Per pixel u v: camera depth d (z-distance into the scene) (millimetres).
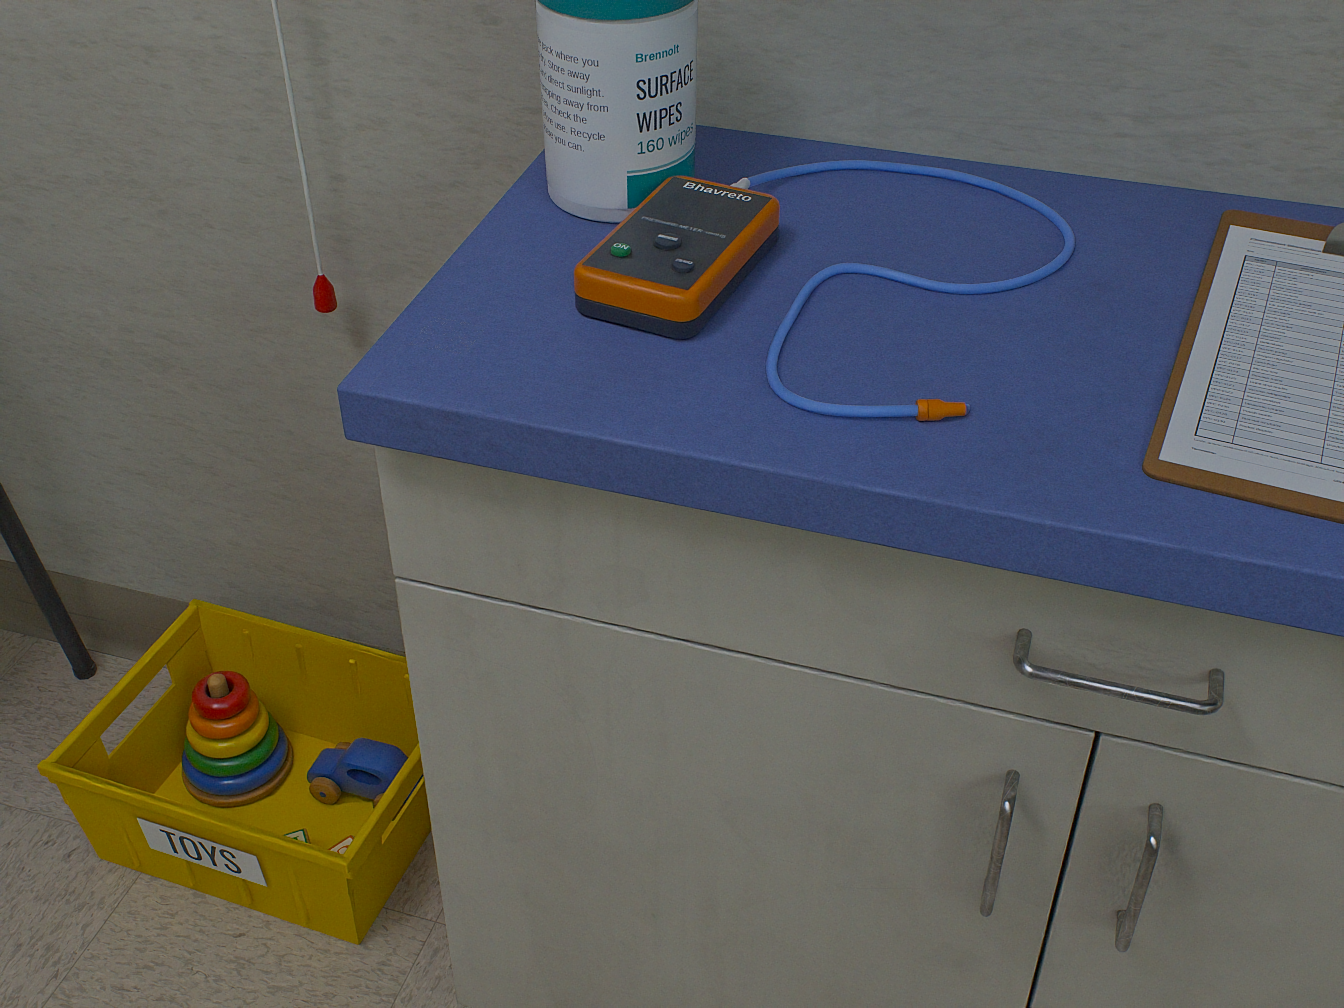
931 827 956
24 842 1534
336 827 1540
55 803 1573
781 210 1013
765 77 1086
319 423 1436
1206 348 870
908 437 808
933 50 1036
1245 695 815
